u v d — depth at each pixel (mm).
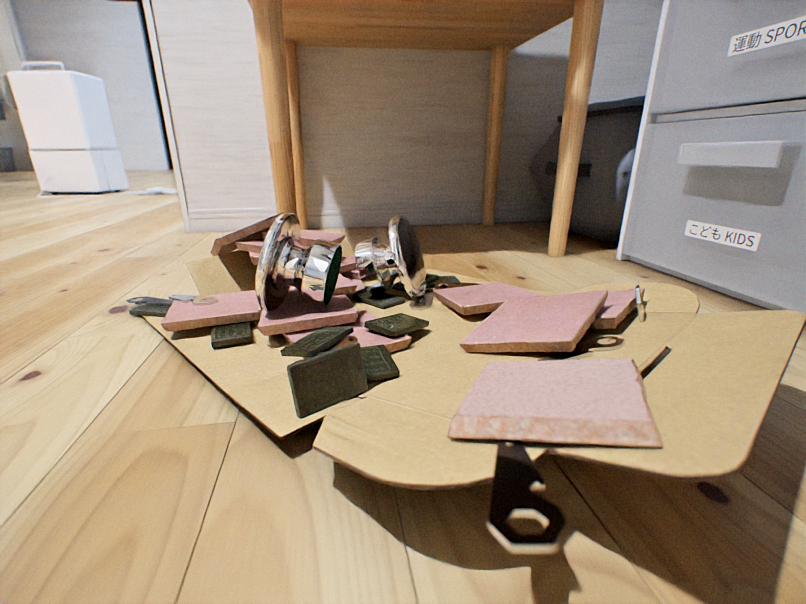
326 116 1031
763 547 217
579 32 671
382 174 1097
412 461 213
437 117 1070
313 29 837
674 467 172
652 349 310
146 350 437
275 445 294
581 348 329
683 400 225
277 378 358
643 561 210
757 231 607
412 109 1055
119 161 2146
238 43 954
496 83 1011
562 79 1084
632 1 1047
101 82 2022
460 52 1028
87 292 620
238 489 256
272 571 207
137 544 222
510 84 1070
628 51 1085
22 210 1502
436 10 730
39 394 360
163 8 913
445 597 194
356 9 721
